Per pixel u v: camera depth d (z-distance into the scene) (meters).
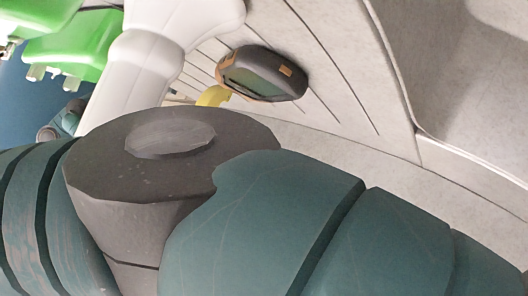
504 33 0.124
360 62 0.132
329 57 0.140
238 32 0.146
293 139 0.346
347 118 0.240
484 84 0.154
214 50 0.190
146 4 0.088
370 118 0.213
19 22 0.059
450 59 0.156
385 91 0.153
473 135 0.169
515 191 0.172
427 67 0.144
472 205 0.239
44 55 0.140
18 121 0.290
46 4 0.061
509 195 0.187
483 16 0.125
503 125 0.153
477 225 0.238
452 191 0.249
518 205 0.191
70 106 0.271
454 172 0.223
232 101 0.353
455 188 0.247
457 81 0.164
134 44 0.100
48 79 0.284
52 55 0.140
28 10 0.055
